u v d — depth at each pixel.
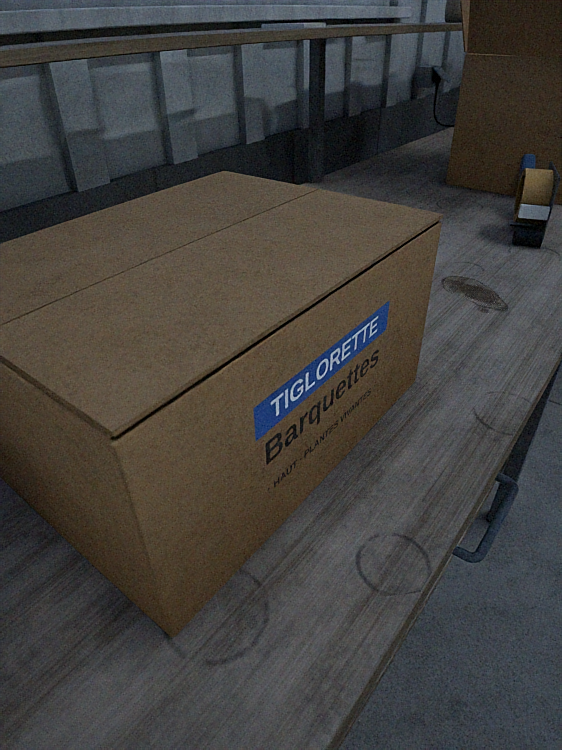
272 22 1.229
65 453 0.308
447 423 0.552
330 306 0.375
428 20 1.770
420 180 1.334
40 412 0.300
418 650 1.211
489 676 1.155
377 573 0.407
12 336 0.321
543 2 0.968
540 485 1.623
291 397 0.377
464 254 0.927
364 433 0.535
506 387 0.601
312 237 0.447
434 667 1.177
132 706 0.329
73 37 0.854
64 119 0.896
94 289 0.373
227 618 0.379
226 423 0.321
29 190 0.915
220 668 0.349
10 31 0.745
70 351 0.305
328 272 0.387
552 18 0.978
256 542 0.420
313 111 1.235
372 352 0.472
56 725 0.320
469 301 0.778
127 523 0.296
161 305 0.350
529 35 1.023
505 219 1.078
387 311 0.465
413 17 1.725
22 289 0.377
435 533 0.436
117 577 0.381
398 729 1.072
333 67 1.480
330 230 0.461
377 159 1.532
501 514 0.600
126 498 0.274
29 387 0.291
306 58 1.342
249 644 0.362
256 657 0.355
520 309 0.755
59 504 0.386
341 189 1.278
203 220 0.491
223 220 0.490
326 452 0.470
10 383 0.312
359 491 0.477
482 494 0.477
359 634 0.366
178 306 0.348
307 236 0.450
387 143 1.850
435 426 0.548
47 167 0.926
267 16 1.136
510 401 0.580
